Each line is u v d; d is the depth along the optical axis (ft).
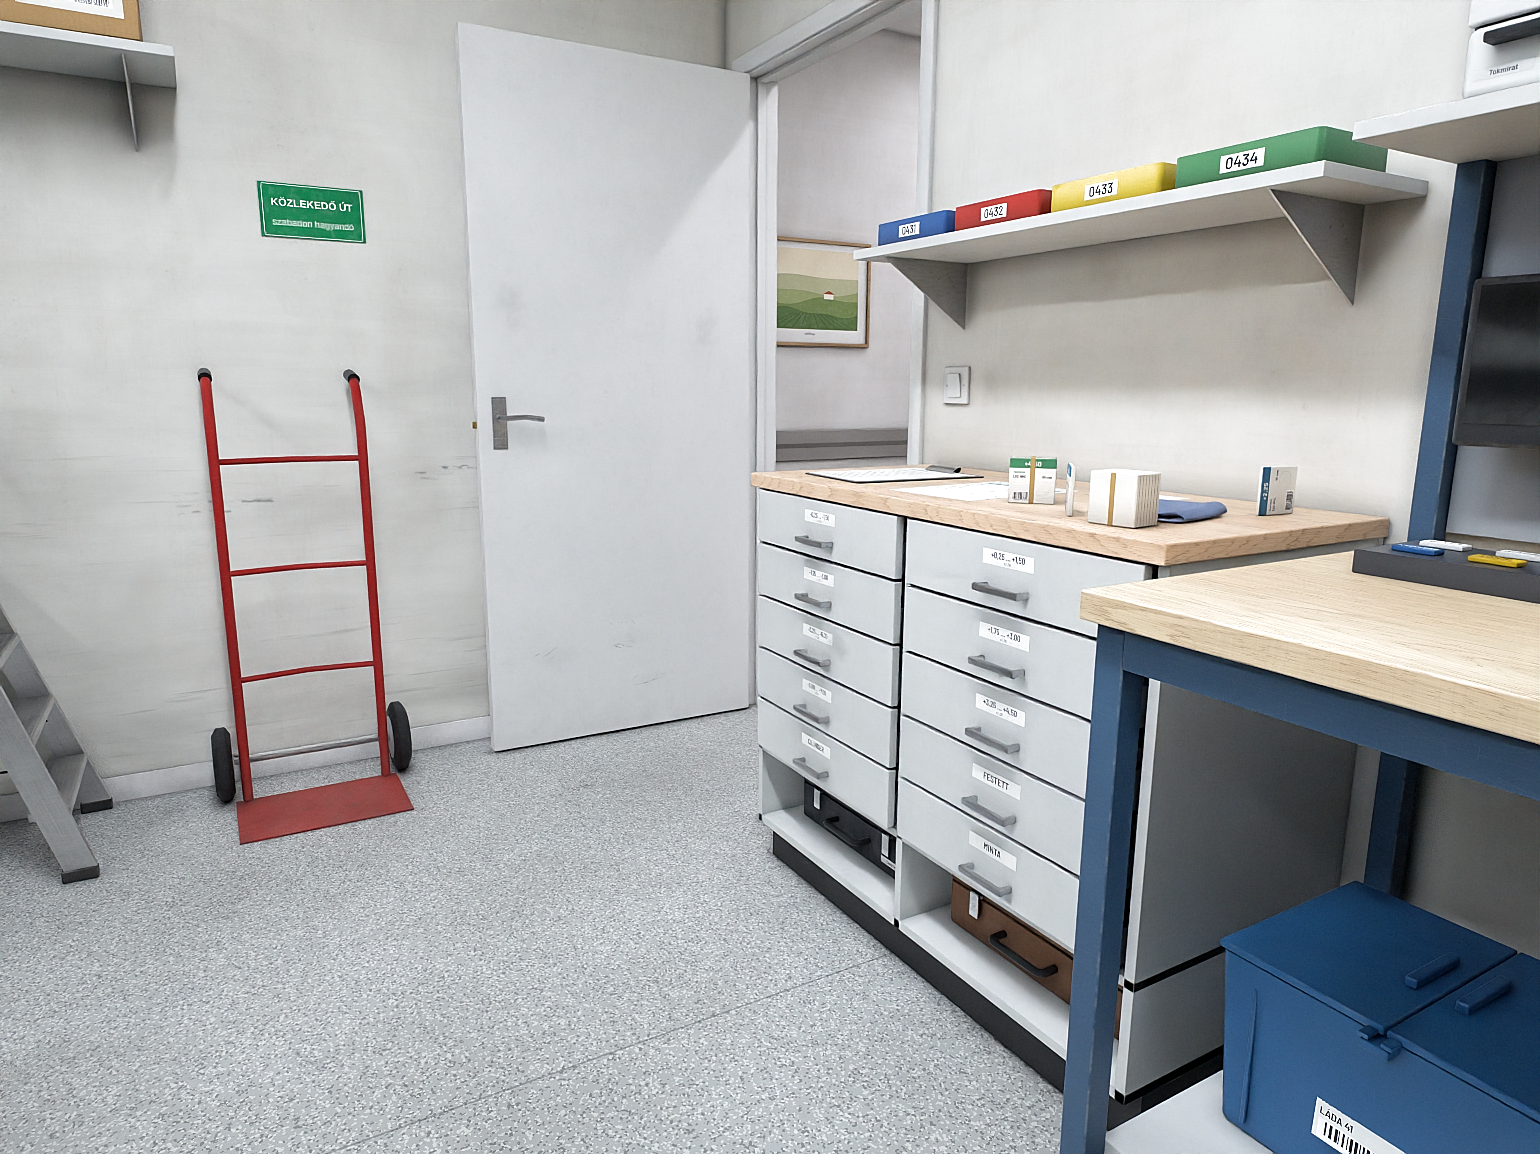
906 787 5.794
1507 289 4.088
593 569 9.945
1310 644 2.878
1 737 6.933
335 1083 5.196
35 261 7.718
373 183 8.828
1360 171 4.320
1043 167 6.658
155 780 8.737
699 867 7.525
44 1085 5.167
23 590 8.037
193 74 8.026
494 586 9.478
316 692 9.318
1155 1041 4.662
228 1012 5.771
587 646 10.057
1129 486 4.439
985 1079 5.256
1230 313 5.558
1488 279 4.151
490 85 8.692
